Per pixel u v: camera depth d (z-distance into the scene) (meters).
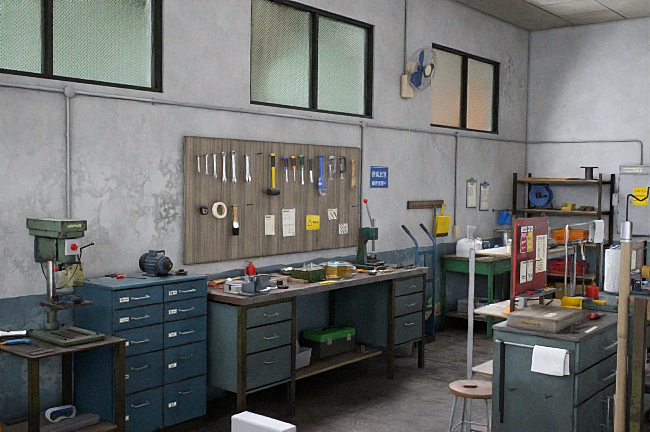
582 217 8.887
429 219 7.522
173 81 4.870
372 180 6.699
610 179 8.664
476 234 8.348
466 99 8.072
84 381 4.297
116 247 4.575
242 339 4.516
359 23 6.483
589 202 8.828
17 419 3.984
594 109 8.757
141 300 4.239
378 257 6.830
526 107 9.268
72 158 4.310
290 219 5.793
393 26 6.865
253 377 4.609
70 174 4.305
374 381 5.785
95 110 4.417
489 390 4.015
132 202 4.654
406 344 6.004
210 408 5.058
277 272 5.749
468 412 4.368
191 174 4.983
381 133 6.784
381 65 6.739
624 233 1.761
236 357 4.571
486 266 7.403
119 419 3.939
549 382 3.631
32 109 4.103
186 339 4.516
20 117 4.050
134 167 4.655
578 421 3.574
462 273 8.125
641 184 8.299
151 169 4.759
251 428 2.255
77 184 4.343
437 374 6.018
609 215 8.638
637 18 8.418
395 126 6.961
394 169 6.979
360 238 6.057
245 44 5.374
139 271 4.719
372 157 6.688
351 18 6.368
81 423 3.894
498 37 8.574
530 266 4.012
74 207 4.334
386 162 6.868
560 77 9.005
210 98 5.130
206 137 5.074
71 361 4.282
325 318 6.247
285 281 5.242
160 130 4.803
